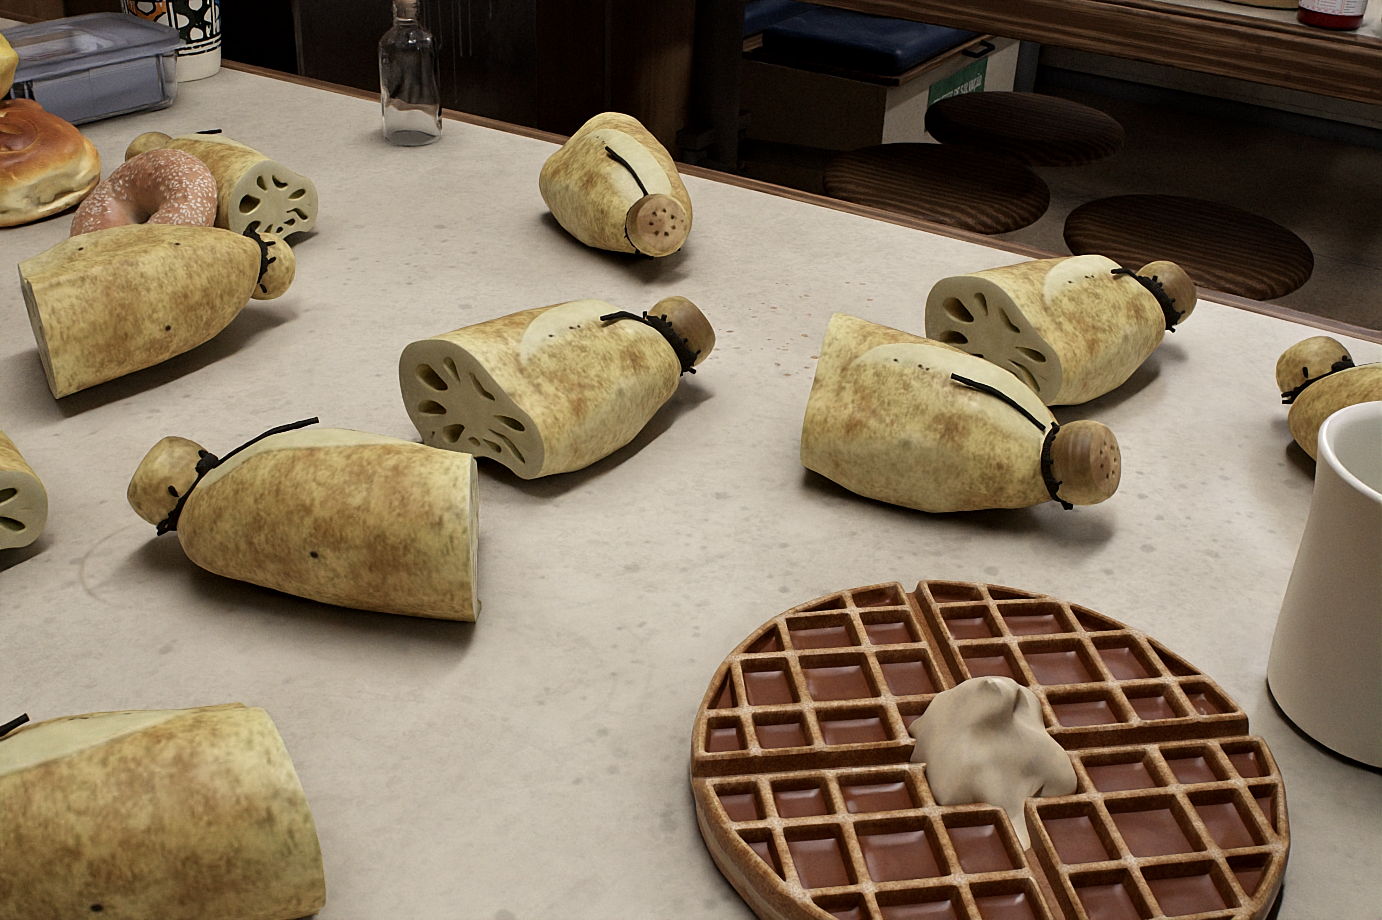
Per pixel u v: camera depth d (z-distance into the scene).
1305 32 1.383
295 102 1.025
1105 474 0.535
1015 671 0.456
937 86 2.681
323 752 0.432
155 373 0.646
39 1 1.478
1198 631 0.503
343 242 0.792
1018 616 0.485
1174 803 0.403
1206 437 0.630
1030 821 0.395
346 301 0.722
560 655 0.478
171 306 0.622
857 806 0.403
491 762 0.431
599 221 0.766
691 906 0.385
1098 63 3.890
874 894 0.368
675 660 0.478
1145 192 3.229
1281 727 0.458
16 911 0.331
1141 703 0.447
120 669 0.462
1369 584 0.415
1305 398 0.594
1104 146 2.044
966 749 0.402
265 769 0.347
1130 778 0.416
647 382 0.588
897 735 0.423
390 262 0.769
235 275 0.645
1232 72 1.423
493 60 1.596
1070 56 3.924
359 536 0.462
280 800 0.343
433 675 0.466
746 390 0.653
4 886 0.330
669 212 0.740
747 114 2.275
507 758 0.433
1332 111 3.617
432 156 0.928
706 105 2.184
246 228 0.751
